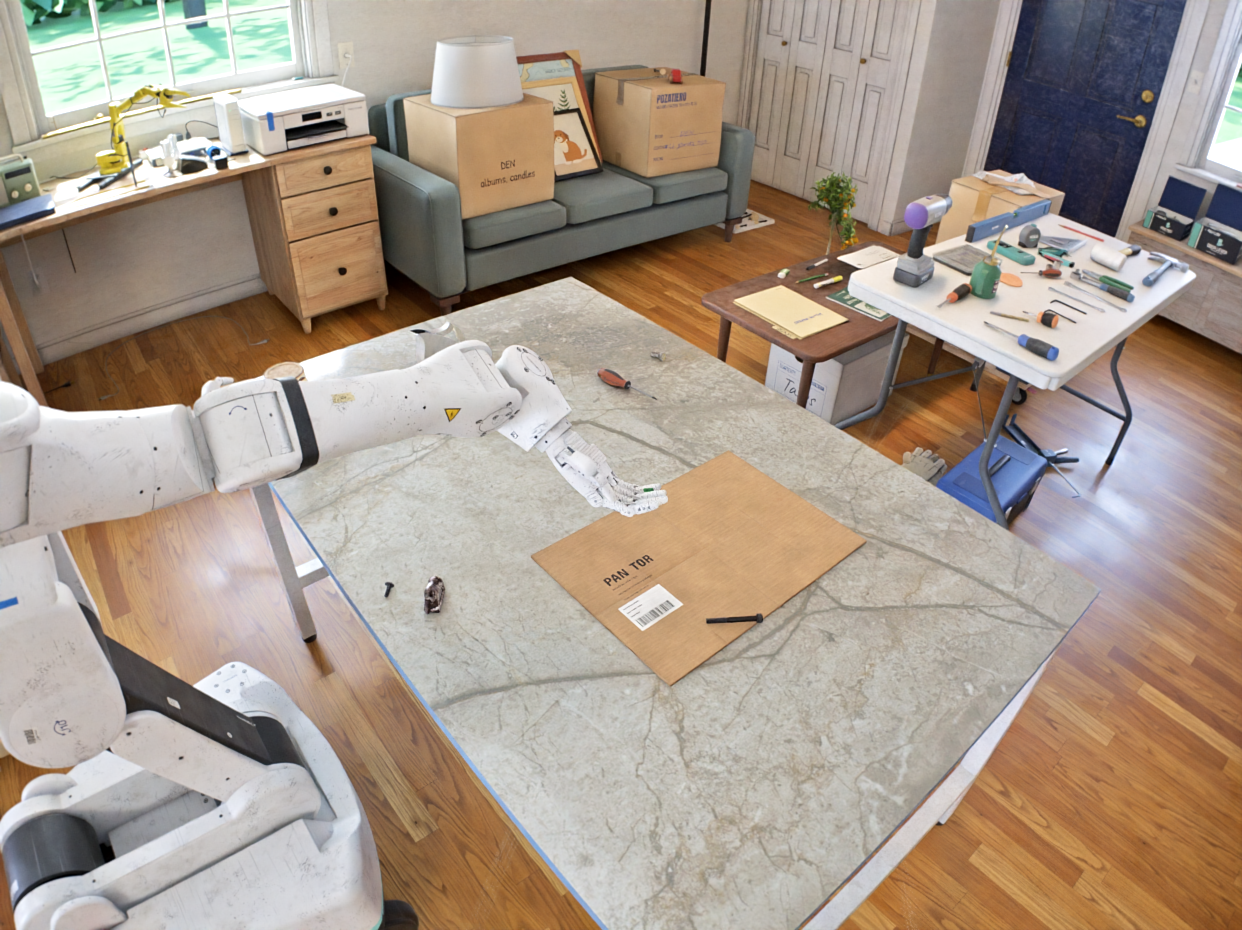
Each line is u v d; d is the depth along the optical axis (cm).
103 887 93.3
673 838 80.2
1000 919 138.5
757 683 97.1
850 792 85.2
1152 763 166.7
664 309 340.3
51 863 92.4
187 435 66.6
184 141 275.6
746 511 122.9
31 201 225.5
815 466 133.9
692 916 73.4
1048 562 116.9
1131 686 185.5
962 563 116.1
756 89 466.2
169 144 243.8
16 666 70.9
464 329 167.2
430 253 293.7
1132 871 145.1
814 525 121.0
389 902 122.7
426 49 333.3
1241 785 160.4
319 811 121.6
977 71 409.3
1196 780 162.3
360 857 109.8
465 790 158.5
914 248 188.6
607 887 75.5
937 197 185.4
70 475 52.8
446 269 298.3
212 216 309.3
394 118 314.7
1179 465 267.0
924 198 183.0
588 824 81.0
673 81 338.8
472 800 156.8
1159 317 375.9
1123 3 339.1
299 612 179.7
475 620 103.1
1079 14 359.3
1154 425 288.4
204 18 268.4
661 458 133.5
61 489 52.4
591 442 136.3
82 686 77.8
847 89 417.4
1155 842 150.2
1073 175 401.1
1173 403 303.8
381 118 322.3
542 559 112.4
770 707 94.3
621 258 383.8
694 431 140.4
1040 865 147.5
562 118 347.9
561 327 169.6
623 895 74.9
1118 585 215.3
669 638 101.9
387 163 304.2
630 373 155.3
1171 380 320.3
